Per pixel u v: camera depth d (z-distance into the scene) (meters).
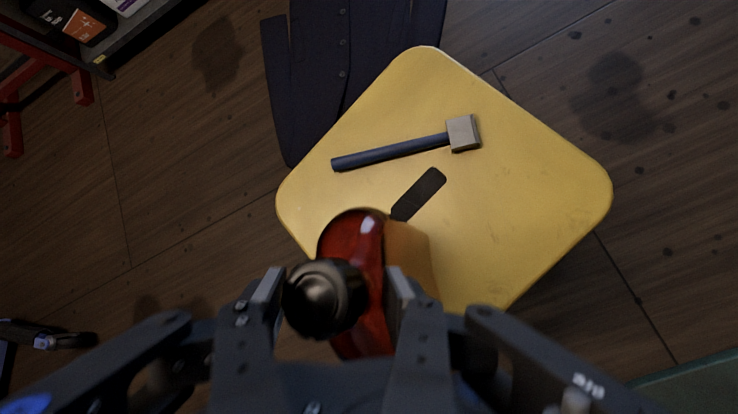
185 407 1.141
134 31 1.399
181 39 1.456
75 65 1.570
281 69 1.214
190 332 0.095
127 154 1.444
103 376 0.069
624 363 0.780
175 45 1.462
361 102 0.376
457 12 1.061
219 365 0.066
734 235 0.755
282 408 0.053
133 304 1.292
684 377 0.708
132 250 1.341
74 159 1.555
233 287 1.159
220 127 1.300
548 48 0.953
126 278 1.326
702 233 0.774
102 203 1.444
